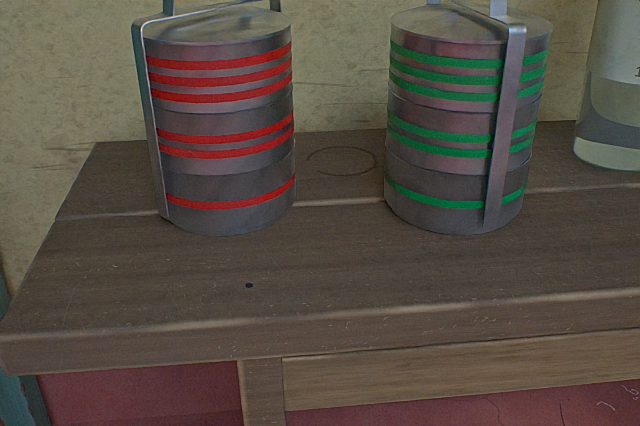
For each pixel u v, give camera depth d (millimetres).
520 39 379
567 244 445
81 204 504
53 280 411
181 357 383
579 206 494
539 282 405
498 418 862
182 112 414
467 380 614
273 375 414
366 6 623
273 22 416
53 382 820
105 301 391
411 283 405
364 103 674
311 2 615
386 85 666
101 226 473
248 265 425
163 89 406
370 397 611
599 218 477
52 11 593
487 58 387
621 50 499
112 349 374
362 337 390
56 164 670
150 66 405
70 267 424
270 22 414
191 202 442
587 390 906
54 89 630
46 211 697
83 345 370
